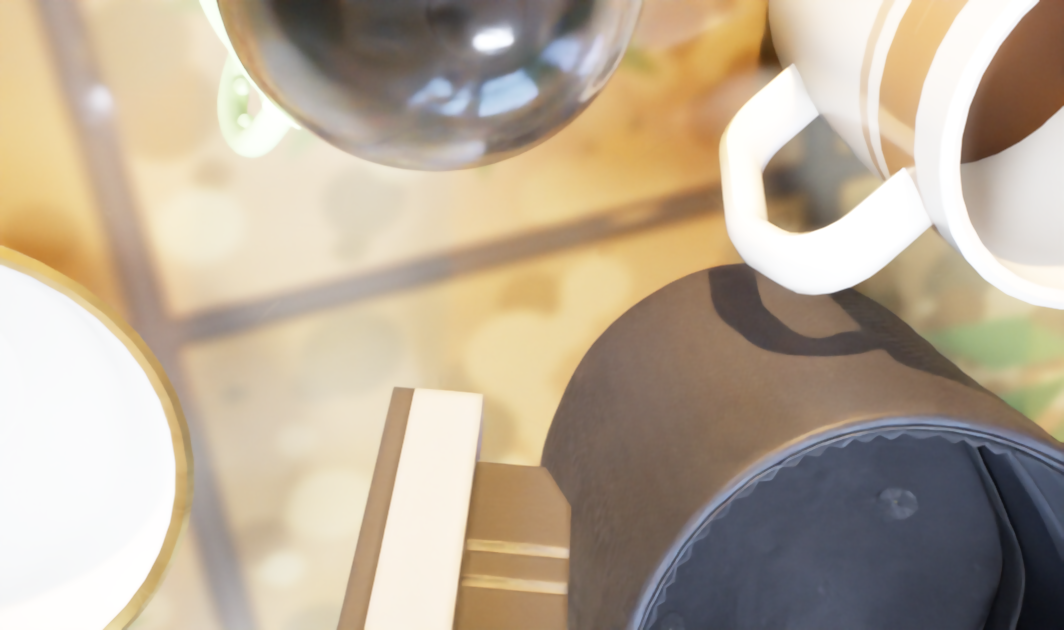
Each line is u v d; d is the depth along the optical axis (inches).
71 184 15.07
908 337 14.98
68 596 15.32
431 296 16.55
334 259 16.09
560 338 17.17
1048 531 16.38
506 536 4.58
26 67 14.48
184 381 16.27
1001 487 17.17
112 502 15.34
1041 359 18.97
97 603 15.13
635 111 16.21
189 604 17.48
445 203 16.13
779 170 16.93
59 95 14.67
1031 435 13.61
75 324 14.71
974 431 13.41
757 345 14.27
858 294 15.77
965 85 12.49
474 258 16.48
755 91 16.45
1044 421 19.41
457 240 16.34
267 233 15.79
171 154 15.18
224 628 17.73
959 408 13.40
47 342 15.07
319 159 15.58
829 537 19.08
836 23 14.31
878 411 13.11
